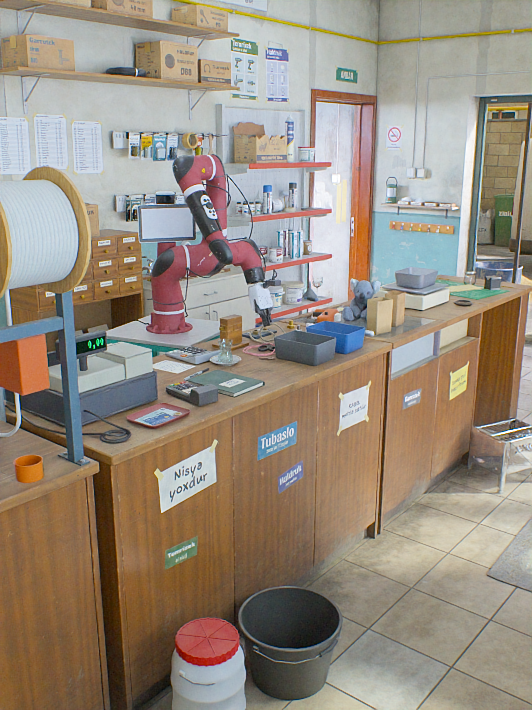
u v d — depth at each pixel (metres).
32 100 3.882
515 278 7.810
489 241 13.188
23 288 3.838
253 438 2.411
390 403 3.142
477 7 5.765
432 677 2.396
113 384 2.168
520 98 5.913
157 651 2.220
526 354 6.180
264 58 5.264
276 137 5.102
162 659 2.246
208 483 2.268
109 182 4.382
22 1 3.492
